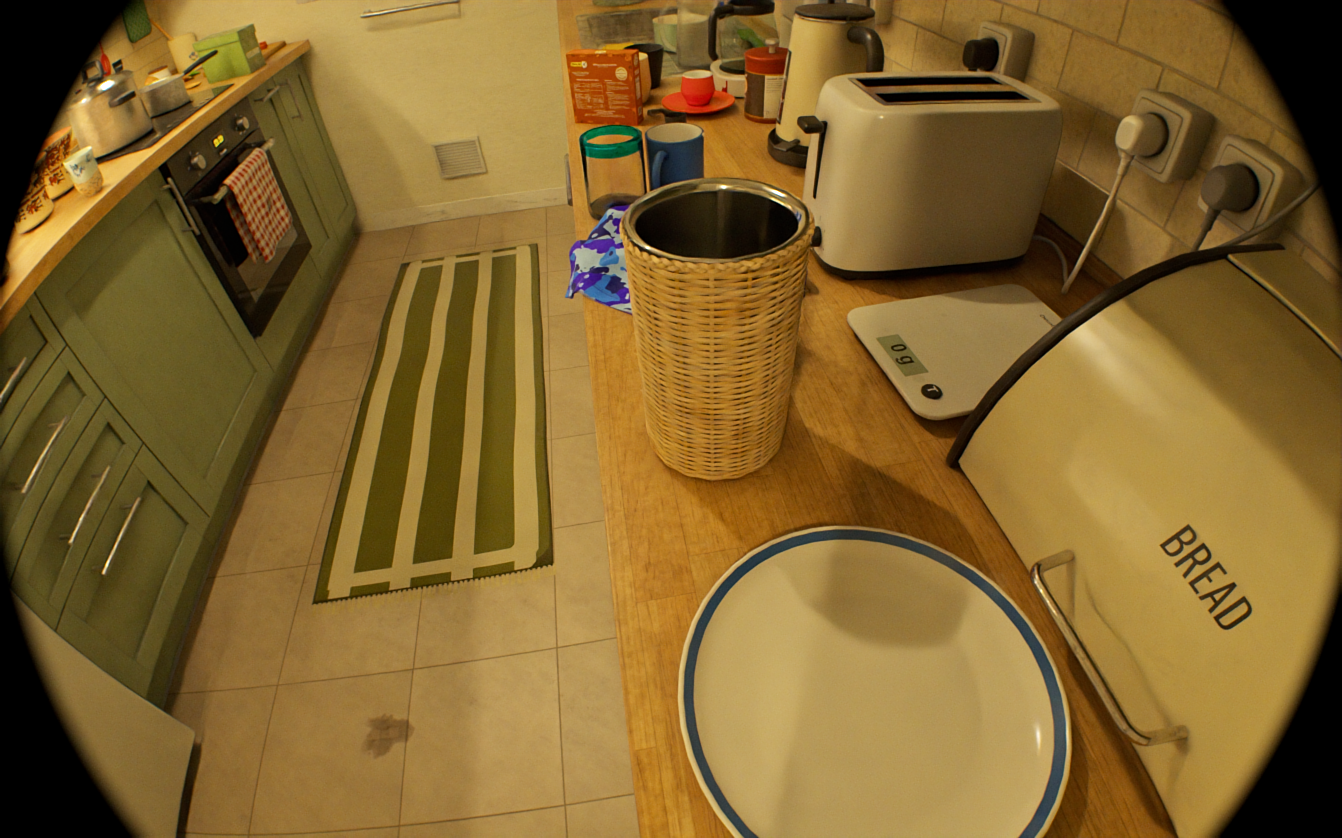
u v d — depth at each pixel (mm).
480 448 1771
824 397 548
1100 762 314
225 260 1622
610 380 579
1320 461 261
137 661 1106
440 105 2543
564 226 2785
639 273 372
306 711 1223
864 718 341
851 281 686
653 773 331
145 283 1314
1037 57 694
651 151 790
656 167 763
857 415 530
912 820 300
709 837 306
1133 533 325
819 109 643
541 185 2881
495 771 1137
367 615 1393
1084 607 350
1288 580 249
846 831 298
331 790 1106
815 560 413
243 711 1219
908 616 386
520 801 1096
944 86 615
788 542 412
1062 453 376
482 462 1730
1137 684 310
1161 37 509
